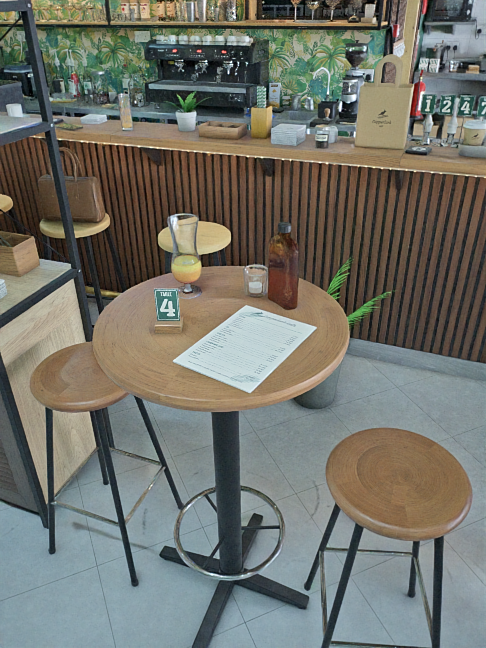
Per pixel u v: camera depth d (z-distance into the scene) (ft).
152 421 8.453
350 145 7.795
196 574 6.224
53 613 5.855
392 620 5.742
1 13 17.760
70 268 6.365
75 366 5.529
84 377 5.370
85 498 7.182
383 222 8.506
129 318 4.382
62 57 17.738
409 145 7.750
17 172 10.721
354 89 13.750
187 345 4.036
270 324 4.249
